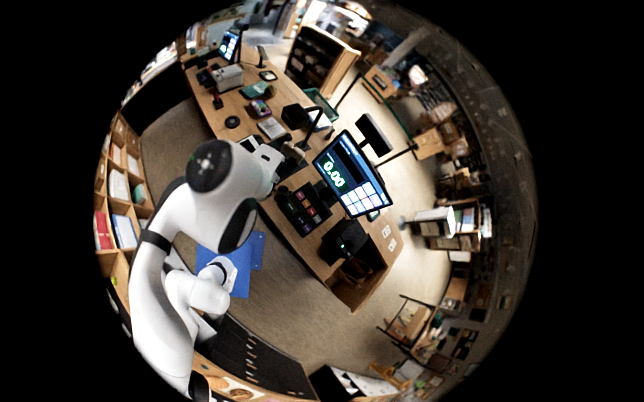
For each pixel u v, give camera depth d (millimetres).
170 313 89
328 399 814
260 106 670
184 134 1157
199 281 321
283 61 1862
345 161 520
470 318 1948
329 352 1577
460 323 2174
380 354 1982
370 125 438
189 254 1120
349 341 1732
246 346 893
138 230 549
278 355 1134
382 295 2075
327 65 1413
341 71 1409
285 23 1361
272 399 436
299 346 1433
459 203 2467
